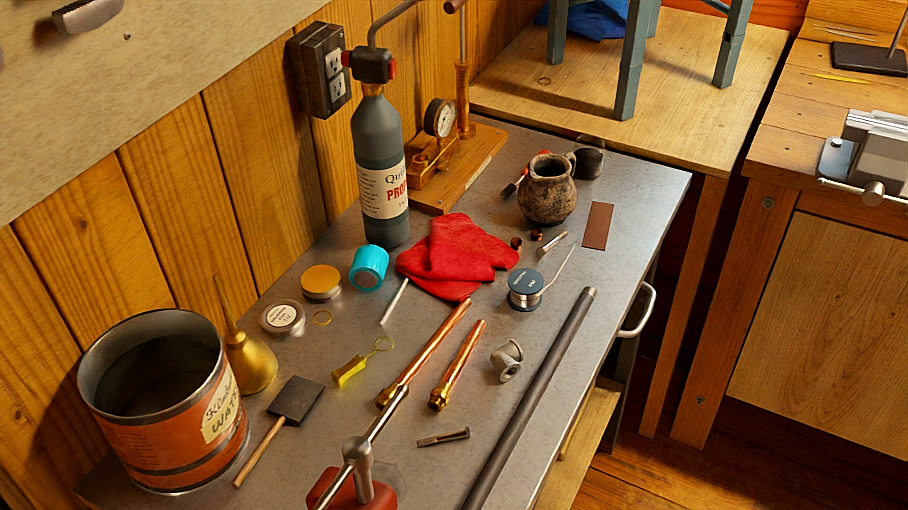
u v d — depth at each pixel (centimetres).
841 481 184.5
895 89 146.8
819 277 142.7
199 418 84.0
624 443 193.3
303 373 103.6
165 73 80.0
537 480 91.1
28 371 80.3
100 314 86.8
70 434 88.5
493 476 89.6
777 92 147.0
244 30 88.7
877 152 115.0
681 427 189.3
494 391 100.8
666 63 163.6
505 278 116.3
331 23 104.3
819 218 135.0
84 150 73.9
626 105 144.8
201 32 82.7
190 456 86.4
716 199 140.1
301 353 106.2
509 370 102.3
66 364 84.7
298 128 110.0
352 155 126.0
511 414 98.1
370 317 110.9
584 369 103.2
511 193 130.4
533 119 148.7
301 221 118.4
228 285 106.7
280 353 106.2
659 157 140.3
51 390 83.9
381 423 66.7
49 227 77.0
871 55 153.8
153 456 84.5
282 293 114.8
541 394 98.7
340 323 110.1
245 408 99.5
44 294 79.0
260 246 110.7
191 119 90.1
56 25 65.1
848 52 154.8
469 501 87.1
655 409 186.0
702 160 137.7
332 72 104.5
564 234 122.2
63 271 80.3
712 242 222.7
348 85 109.5
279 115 105.1
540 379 99.6
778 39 170.6
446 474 91.9
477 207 129.0
